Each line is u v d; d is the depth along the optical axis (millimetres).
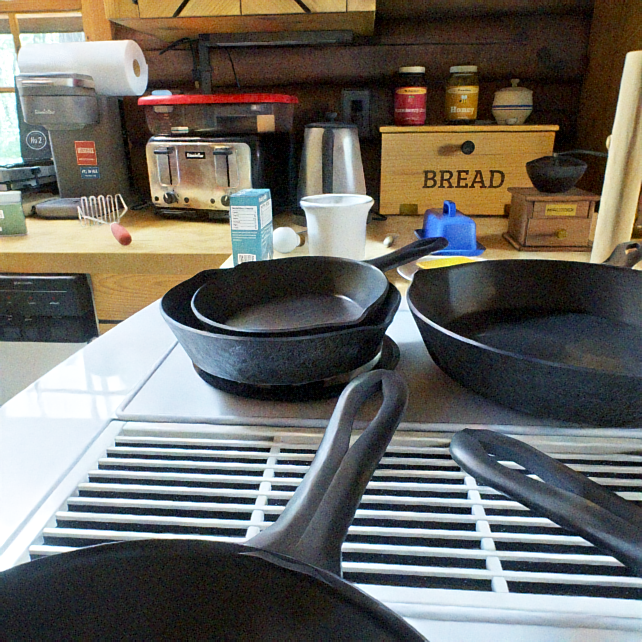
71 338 1007
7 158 1476
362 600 172
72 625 184
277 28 1215
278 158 1230
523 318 511
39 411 409
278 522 206
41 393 436
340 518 205
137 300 1018
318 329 390
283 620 180
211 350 384
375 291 476
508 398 355
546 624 229
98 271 976
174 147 1187
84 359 497
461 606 240
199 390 431
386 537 286
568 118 1396
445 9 1342
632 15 1096
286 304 516
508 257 887
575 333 474
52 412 407
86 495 325
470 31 1344
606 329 482
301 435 372
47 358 1048
